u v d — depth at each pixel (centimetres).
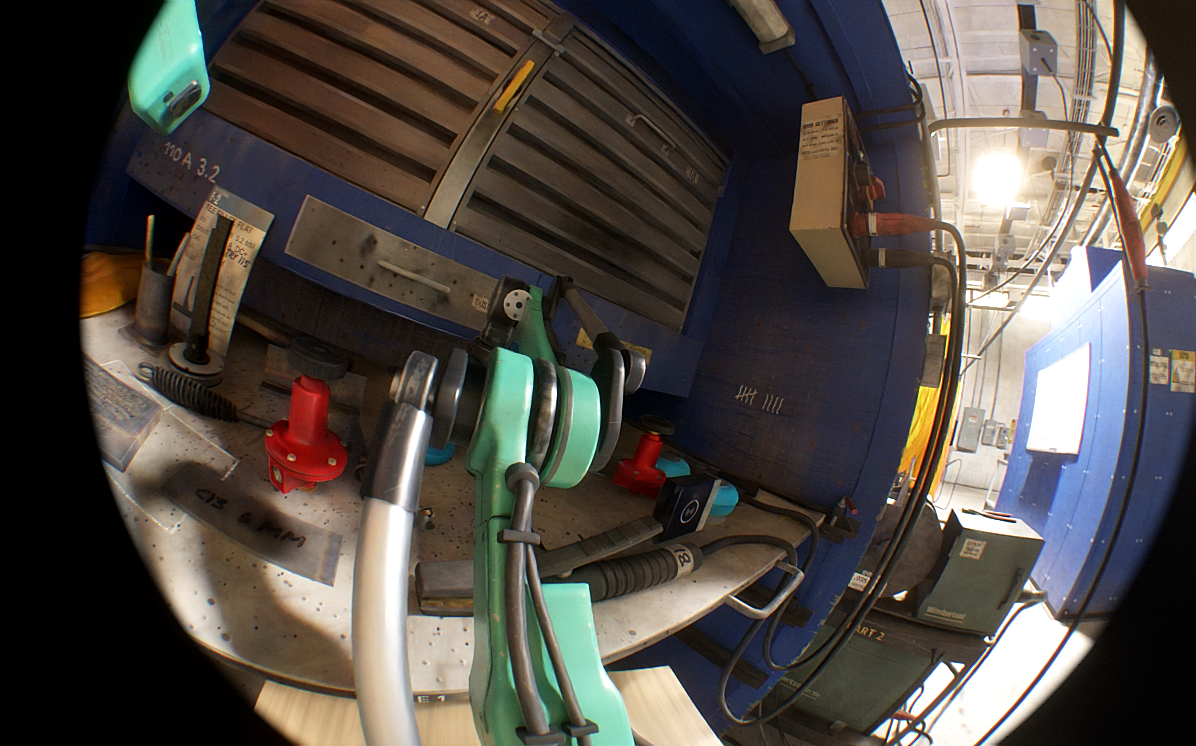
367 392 37.8
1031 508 103.5
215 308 15.5
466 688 6.3
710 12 49.7
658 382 75.9
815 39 46.7
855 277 54.3
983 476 382.9
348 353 48.0
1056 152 189.4
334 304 60.3
